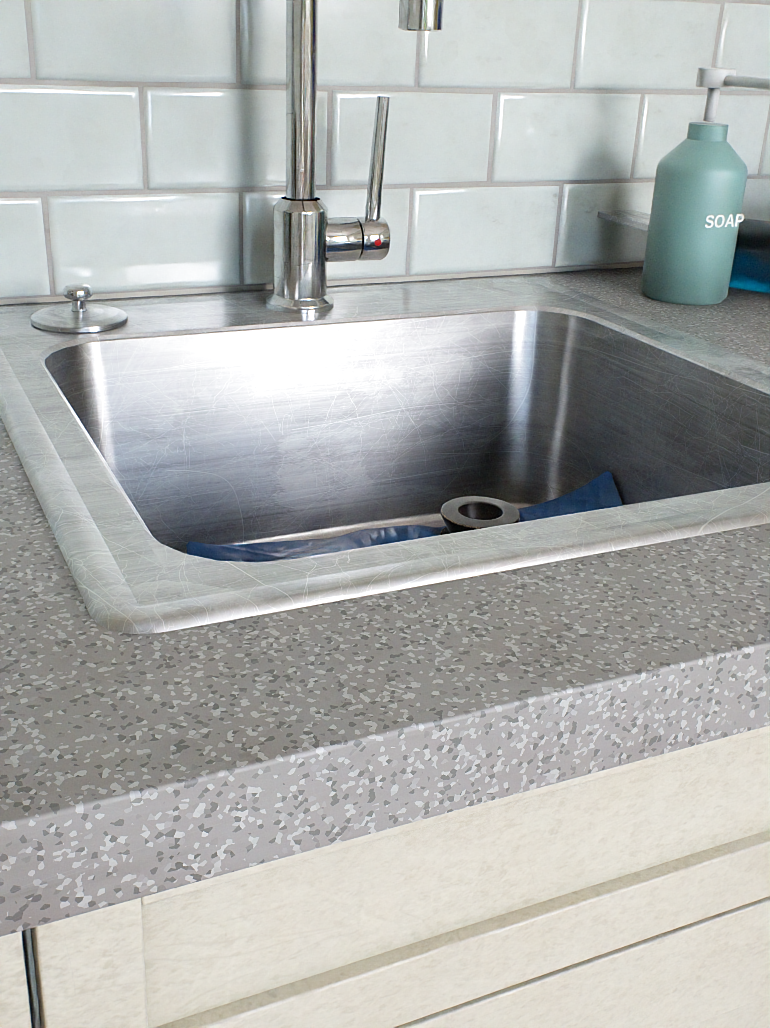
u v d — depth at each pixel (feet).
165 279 2.953
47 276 2.830
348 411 2.892
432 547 1.611
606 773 1.577
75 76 2.679
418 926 1.571
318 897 1.469
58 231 2.796
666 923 1.773
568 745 1.327
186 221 2.919
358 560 1.563
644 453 2.787
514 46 3.117
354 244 2.857
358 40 2.929
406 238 3.203
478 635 1.401
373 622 1.420
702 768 1.704
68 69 2.667
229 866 1.179
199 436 2.742
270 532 2.908
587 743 1.340
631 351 2.804
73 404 2.560
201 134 2.852
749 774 1.758
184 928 1.393
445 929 1.598
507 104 3.174
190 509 2.793
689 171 2.997
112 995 1.350
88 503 1.705
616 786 1.636
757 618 1.471
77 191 2.785
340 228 2.838
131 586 1.466
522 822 1.580
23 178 2.716
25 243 2.776
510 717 1.269
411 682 1.295
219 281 3.017
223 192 2.937
